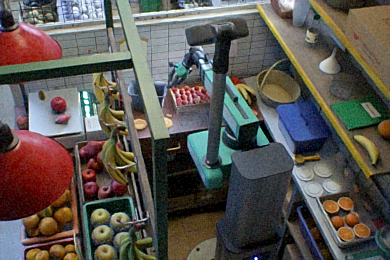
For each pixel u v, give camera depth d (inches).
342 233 85.00
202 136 86.70
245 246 89.10
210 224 127.81
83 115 101.06
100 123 72.63
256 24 109.41
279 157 78.57
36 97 102.92
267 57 117.05
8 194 46.99
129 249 55.58
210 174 80.44
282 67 120.51
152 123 38.04
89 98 106.11
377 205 90.66
